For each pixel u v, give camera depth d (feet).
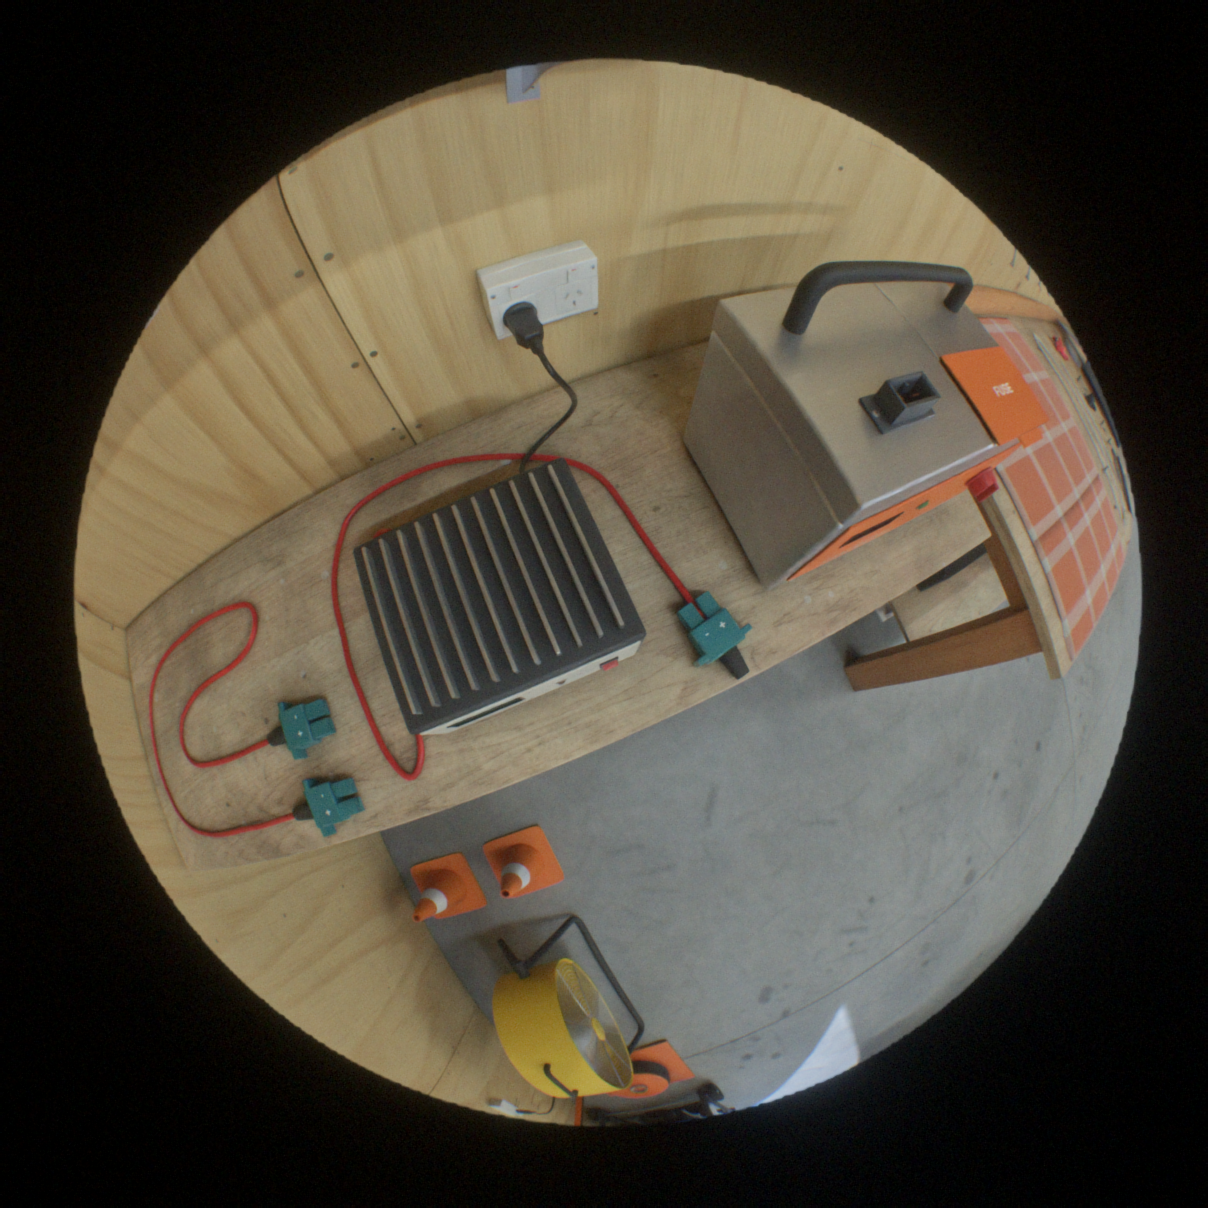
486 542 1.546
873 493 1.087
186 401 1.118
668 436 2.072
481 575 1.483
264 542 1.942
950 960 3.768
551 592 1.508
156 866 1.136
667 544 1.949
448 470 2.024
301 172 0.615
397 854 4.310
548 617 1.489
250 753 1.702
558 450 2.049
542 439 2.009
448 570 1.522
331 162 0.662
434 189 0.981
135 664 1.765
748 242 1.650
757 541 1.741
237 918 1.720
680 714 4.723
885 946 3.988
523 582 1.515
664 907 4.232
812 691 4.780
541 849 4.336
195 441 1.306
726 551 1.945
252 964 1.475
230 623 1.844
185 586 1.884
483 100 0.686
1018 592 2.287
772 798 4.512
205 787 1.640
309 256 0.997
